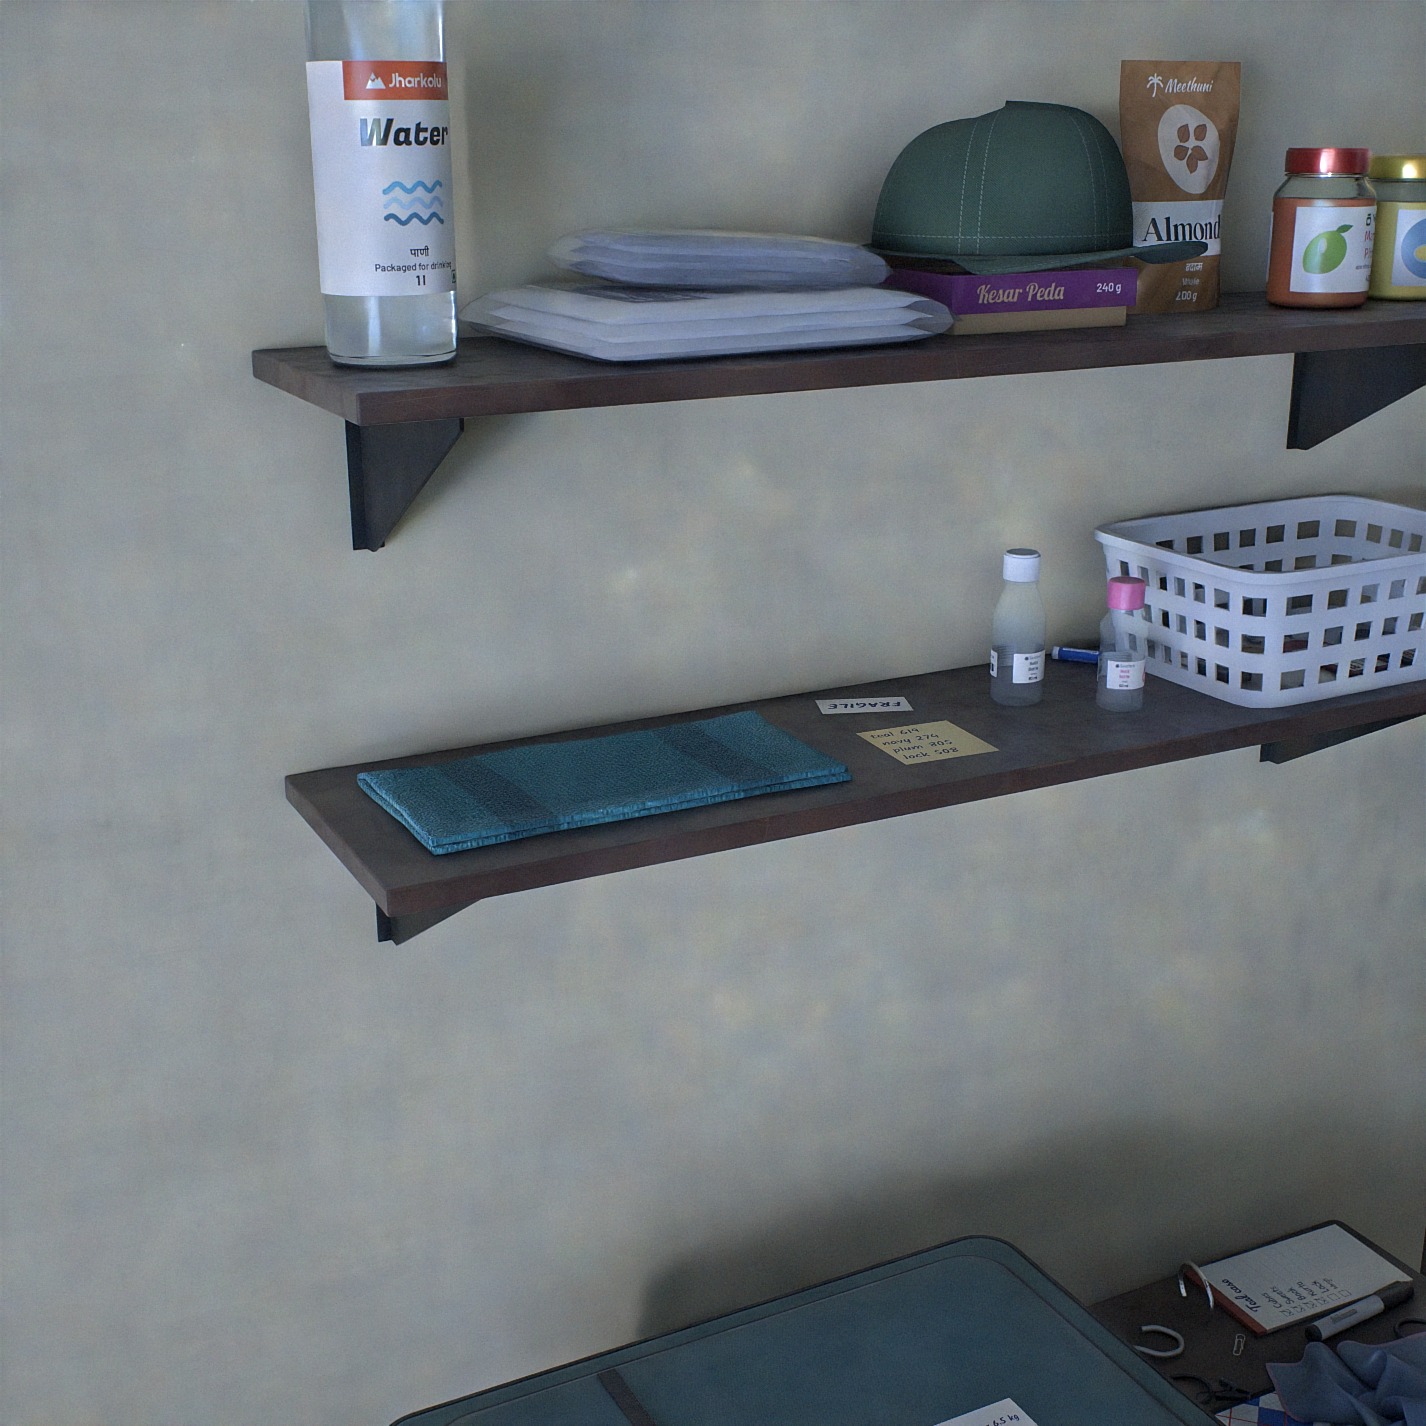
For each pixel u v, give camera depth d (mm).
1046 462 1523
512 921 1405
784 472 1412
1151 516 1589
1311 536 1682
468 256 1255
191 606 1230
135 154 1141
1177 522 1579
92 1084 1286
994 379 1478
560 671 1368
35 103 1108
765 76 1320
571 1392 1279
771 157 1338
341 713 1298
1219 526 1602
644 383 1087
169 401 1189
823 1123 1598
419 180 1077
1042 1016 1684
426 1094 1410
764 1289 1617
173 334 1180
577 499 1339
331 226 1085
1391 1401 1568
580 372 1089
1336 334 1326
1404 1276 1799
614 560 1365
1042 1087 1708
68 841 1234
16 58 1097
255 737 1274
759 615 1435
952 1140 1673
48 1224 1298
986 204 1234
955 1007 1633
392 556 1286
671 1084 1513
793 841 1506
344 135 1063
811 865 1520
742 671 1441
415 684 1318
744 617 1429
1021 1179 1726
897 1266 1436
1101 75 1449
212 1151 1341
